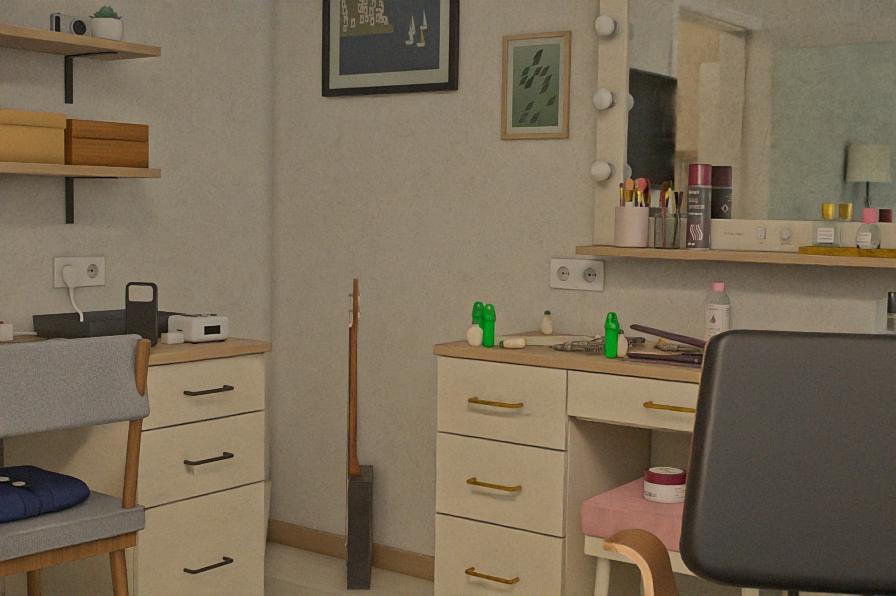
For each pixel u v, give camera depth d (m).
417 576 3.589
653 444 3.089
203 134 3.632
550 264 3.276
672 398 2.581
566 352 2.831
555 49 3.224
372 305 3.653
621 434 2.961
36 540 2.298
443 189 3.474
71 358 2.310
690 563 1.828
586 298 3.216
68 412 2.292
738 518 1.832
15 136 2.900
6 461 3.118
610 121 3.096
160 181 3.511
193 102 3.593
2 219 3.105
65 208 3.256
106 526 2.413
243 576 3.112
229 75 3.702
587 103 3.184
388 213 3.598
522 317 3.338
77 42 2.996
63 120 3.003
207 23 3.618
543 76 3.250
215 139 3.671
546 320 3.218
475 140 3.400
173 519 2.911
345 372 3.731
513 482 2.833
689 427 2.561
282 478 3.915
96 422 2.337
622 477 2.979
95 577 2.926
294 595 3.407
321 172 3.746
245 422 3.085
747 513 1.834
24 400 2.229
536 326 3.313
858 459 1.840
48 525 2.321
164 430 2.872
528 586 2.824
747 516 1.833
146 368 2.409
